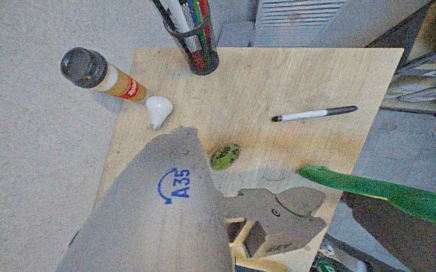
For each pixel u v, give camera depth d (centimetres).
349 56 18.3
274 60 20.8
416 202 8.3
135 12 26.0
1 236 18.6
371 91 17.6
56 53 17.9
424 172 79.9
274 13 56.1
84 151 25.5
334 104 18.7
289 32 64.0
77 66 15.8
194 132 10.9
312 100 19.4
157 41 33.6
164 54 26.3
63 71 15.8
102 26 21.7
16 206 19.1
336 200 18.5
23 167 18.4
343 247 24.3
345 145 18.3
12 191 18.2
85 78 15.2
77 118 22.6
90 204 30.7
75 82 15.8
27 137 17.9
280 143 20.5
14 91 15.7
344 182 13.4
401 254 15.6
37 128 18.5
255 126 21.5
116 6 22.7
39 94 17.6
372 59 17.6
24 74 16.0
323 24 57.0
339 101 18.5
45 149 20.0
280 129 20.5
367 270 21.2
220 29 72.4
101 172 30.6
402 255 15.5
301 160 19.7
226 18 66.3
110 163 29.8
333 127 18.7
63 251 28.2
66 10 17.4
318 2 48.9
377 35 60.4
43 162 20.3
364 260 21.8
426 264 13.5
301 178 19.7
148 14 28.8
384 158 84.9
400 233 15.8
